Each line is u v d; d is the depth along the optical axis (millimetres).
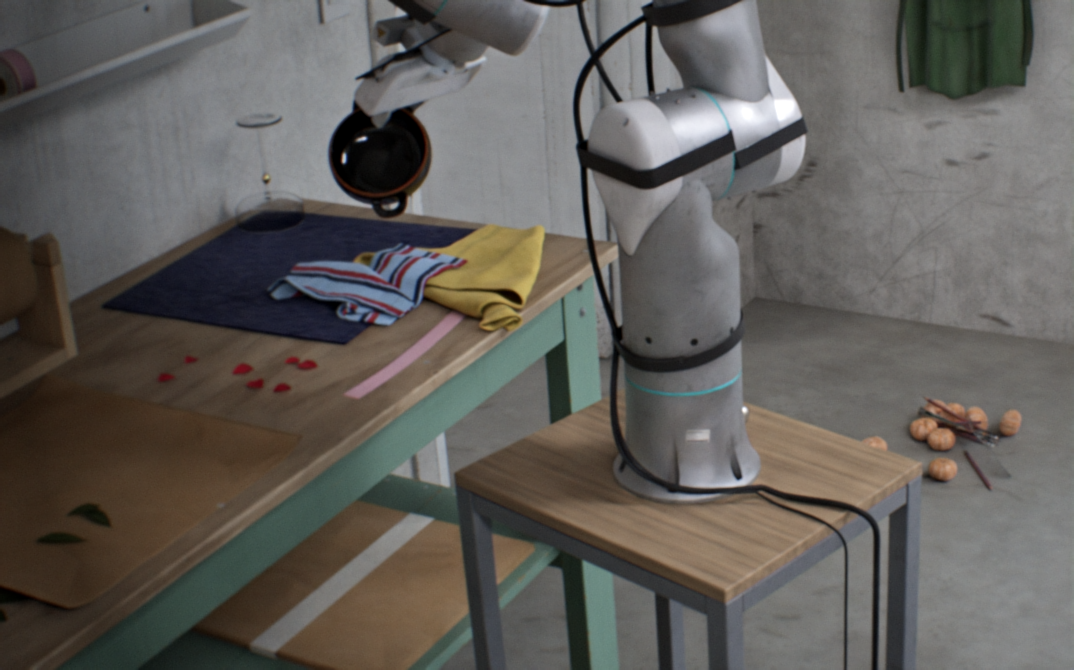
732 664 1700
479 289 2267
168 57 2313
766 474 1880
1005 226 4269
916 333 4386
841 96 4323
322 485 1942
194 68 2494
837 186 4415
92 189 2327
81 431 1936
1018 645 3078
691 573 1692
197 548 1695
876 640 1839
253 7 2600
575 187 4109
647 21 1781
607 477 1879
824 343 4339
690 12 1722
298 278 2343
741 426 1858
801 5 4280
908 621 1960
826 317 4491
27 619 1559
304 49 2734
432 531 2587
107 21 2301
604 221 4145
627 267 1771
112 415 1972
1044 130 4141
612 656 2708
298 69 2727
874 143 4332
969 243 4324
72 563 1659
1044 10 4037
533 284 2345
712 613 1684
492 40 1984
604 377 4172
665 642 2242
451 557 2516
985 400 4020
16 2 2141
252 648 2293
